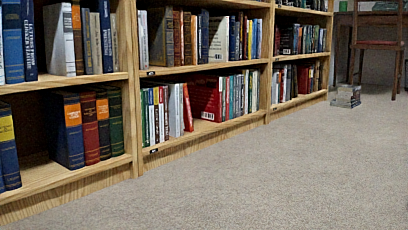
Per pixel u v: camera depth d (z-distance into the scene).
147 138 1.195
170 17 1.213
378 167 1.237
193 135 1.353
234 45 1.562
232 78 1.564
